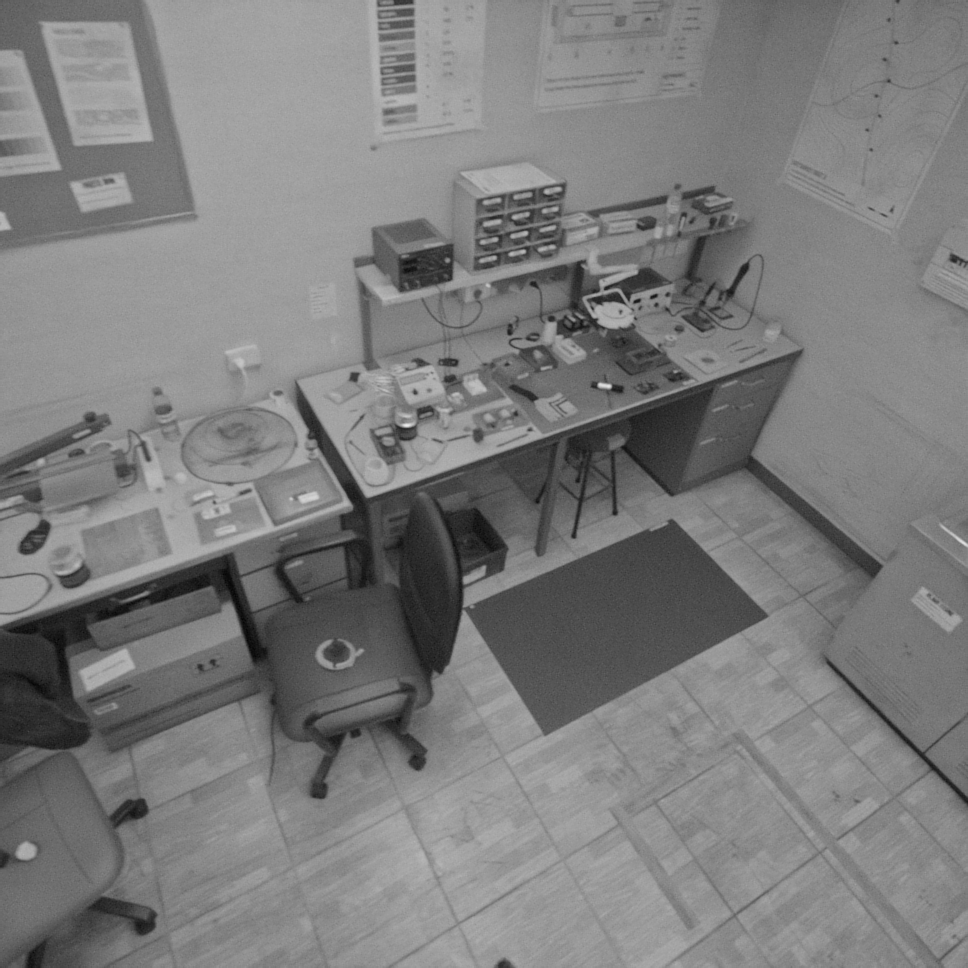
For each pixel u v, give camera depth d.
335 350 2.869
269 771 2.492
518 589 3.115
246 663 2.545
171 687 2.431
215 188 2.243
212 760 2.511
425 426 2.654
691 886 2.288
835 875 2.331
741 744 2.644
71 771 2.036
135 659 2.340
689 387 2.914
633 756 2.593
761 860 2.354
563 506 3.501
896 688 2.558
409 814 2.409
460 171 2.628
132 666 2.319
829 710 2.764
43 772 2.022
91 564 2.177
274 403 2.757
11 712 1.913
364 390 2.795
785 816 2.462
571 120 2.722
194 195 2.226
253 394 2.811
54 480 2.335
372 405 2.730
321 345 2.820
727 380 3.020
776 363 3.131
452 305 3.017
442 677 2.790
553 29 2.450
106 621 2.269
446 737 2.612
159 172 2.124
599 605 3.073
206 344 2.573
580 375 2.935
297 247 2.505
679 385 2.916
